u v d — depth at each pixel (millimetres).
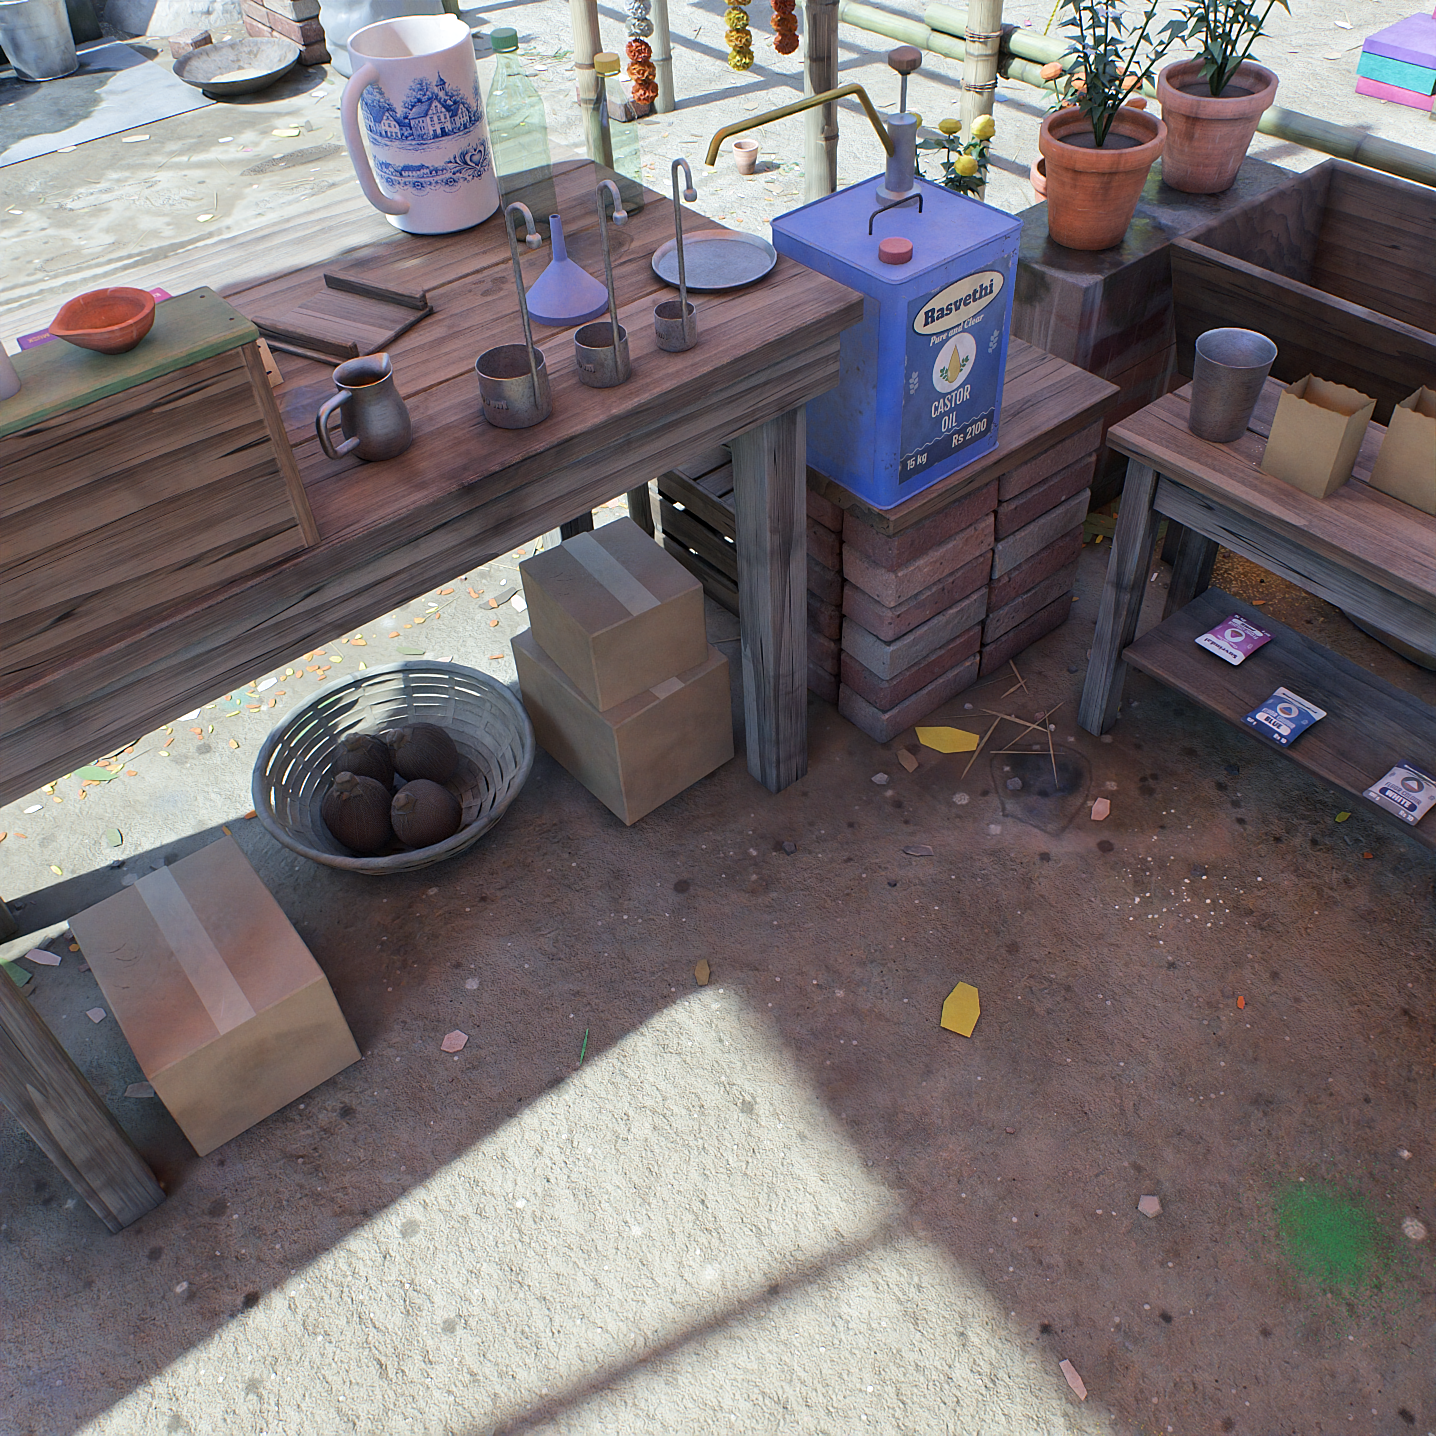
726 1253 1595
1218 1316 1518
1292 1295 1530
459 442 1379
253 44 4539
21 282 3498
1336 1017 1783
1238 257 2203
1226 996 1809
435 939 1940
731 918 1943
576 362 1483
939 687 2186
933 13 3207
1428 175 2490
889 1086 1740
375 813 1993
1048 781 2103
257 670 1298
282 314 1593
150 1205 1658
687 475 2330
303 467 1360
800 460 1708
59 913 2005
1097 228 2217
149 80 4516
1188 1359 1487
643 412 1433
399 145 1635
